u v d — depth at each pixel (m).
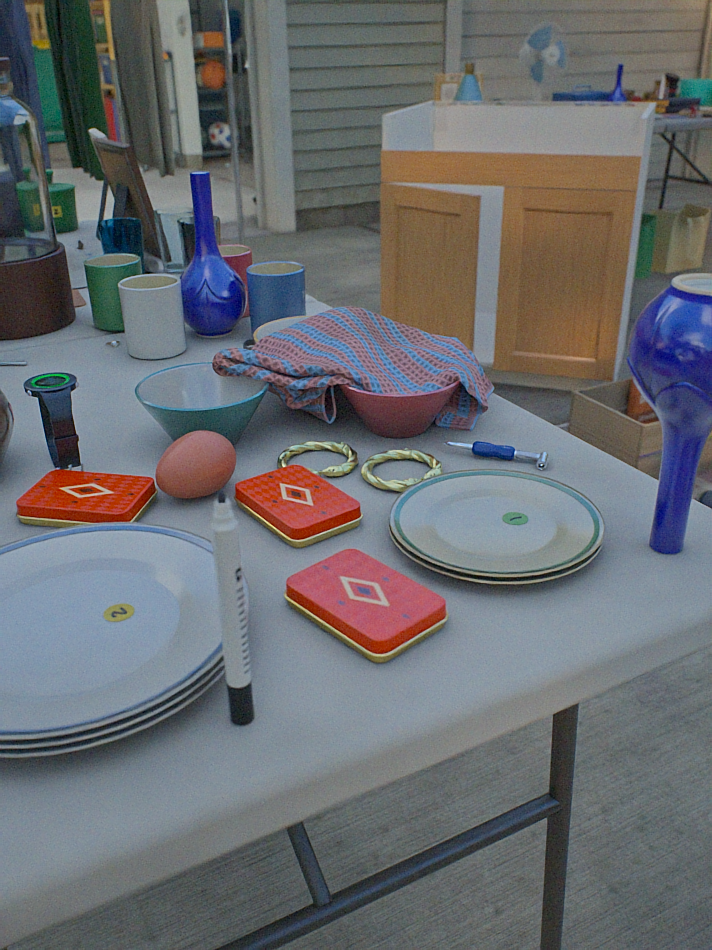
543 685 0.584
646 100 4.215
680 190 6.634
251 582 0.684
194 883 1.302
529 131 3.191
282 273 1.234
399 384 0.925
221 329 1.221
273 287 1.168
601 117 3.093
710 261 4.642
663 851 1.338
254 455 0.889
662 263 4.432
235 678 0.525
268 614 0.646
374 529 0.753
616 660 0.611
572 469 0.848
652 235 4.286
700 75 6.786
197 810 0.487
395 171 2.818
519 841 1.359
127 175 1.596
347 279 4.439
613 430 2.365
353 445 0.906
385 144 2.813
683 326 0.602
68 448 0.830
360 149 5.510
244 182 7.364
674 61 6.661
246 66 5.892
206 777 0.505
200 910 1.261
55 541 0.688
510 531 0.723
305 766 0.514
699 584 0.671
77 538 0.691
